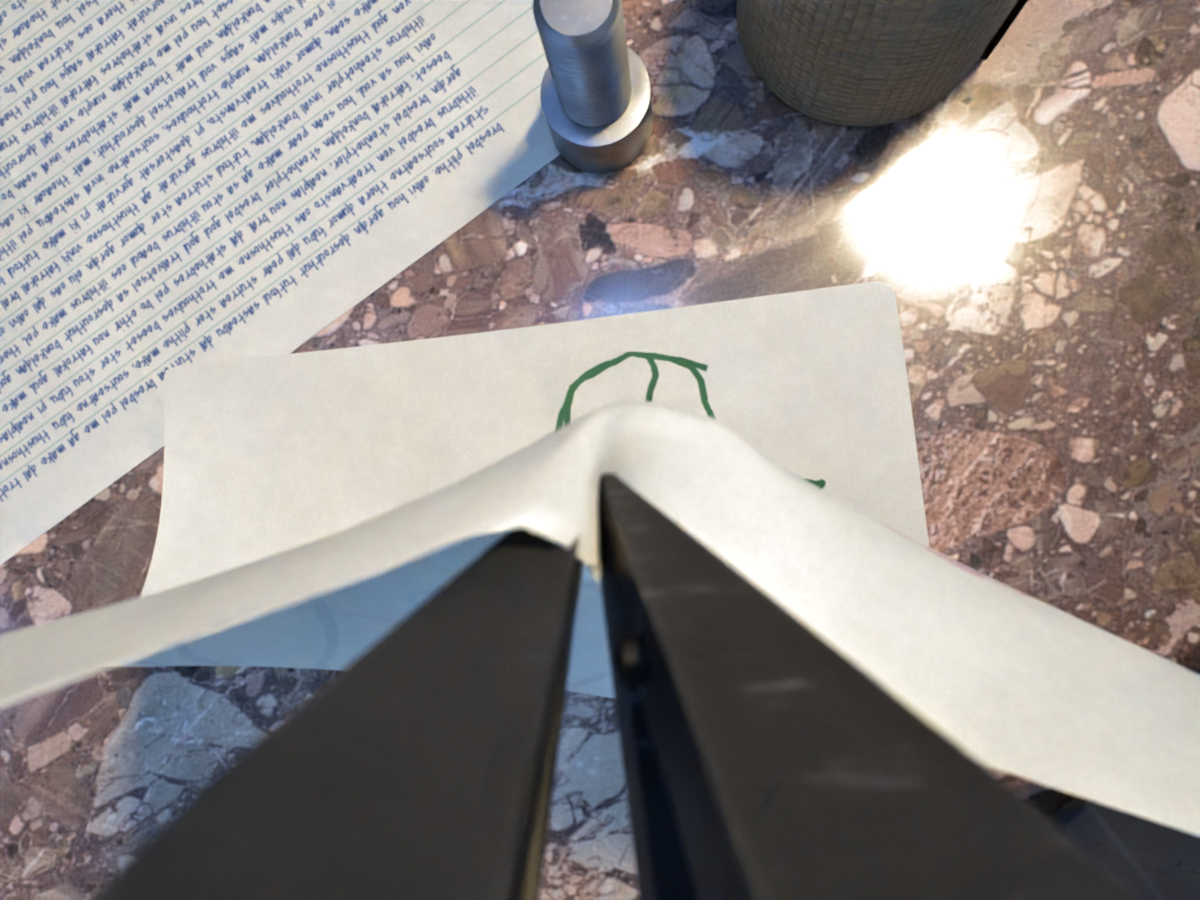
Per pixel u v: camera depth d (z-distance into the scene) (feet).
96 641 0.248
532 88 0.879
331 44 0.900
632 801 0.269
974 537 0.819
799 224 0.850
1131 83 0.831
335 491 0.871
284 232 0.893
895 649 0.366
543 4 0.660
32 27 0.929
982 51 0.792
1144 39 0.832
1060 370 0.821
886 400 0.824
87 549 0.893
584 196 0.870
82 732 0.883
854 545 0.393
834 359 0.831
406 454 0.867
